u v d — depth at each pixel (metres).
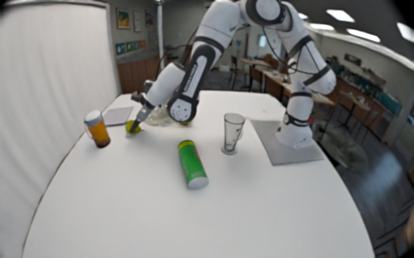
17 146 0.225
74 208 0.333
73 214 0.316
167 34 4.312
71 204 0.341
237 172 0.498
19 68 0.183
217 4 0.288
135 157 0.543
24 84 0.231
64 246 0.221
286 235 0.306
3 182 0.135
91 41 0.601
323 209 0.345
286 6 0.257
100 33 0.661
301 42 0.315
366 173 1.246
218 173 0.495
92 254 0.237
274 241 0.298
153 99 0.498
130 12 2.166
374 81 2.024
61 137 0.487
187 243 0.309
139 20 2.685
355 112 2.832
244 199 0.413
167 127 0.708
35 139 0.324
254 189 0.440
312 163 0.517
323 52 4.212
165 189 0.439
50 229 0.241
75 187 0.398
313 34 3.937
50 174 0.397
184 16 3.914
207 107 0.881
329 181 0.432
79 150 0.555
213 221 0.360
